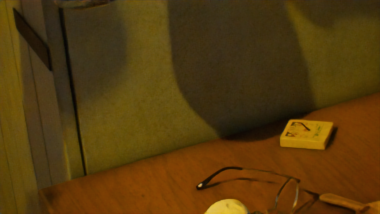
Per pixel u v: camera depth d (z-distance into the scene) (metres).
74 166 1.263
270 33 1.297
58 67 1.208
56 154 1.310
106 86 1.236
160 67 1.255
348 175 1.205
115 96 1.246
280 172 1.226
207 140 1.318
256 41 1.293
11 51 1.428
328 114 1.345
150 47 1.240
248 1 1.268
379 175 1.198
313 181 1.201
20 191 1.675
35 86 1.333
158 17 1.230
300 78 1.339
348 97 1.379
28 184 1.576
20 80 1.418
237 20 1.272
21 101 1.451
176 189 1.214
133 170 1.264
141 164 1.275
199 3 1.244
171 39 1.247
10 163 1.701
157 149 1.295
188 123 1.299
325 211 1.142
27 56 1.328
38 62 1.272
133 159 1.287
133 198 1.205
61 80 1.215
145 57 1.242
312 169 1.225
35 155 1.454
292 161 1.246
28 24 1.273
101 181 1.247
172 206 1.182
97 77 1.228
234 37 1.279
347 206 1.123
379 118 1.322
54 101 1.240
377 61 1.376
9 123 1.606
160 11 1.228
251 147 1.287
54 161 1.334
